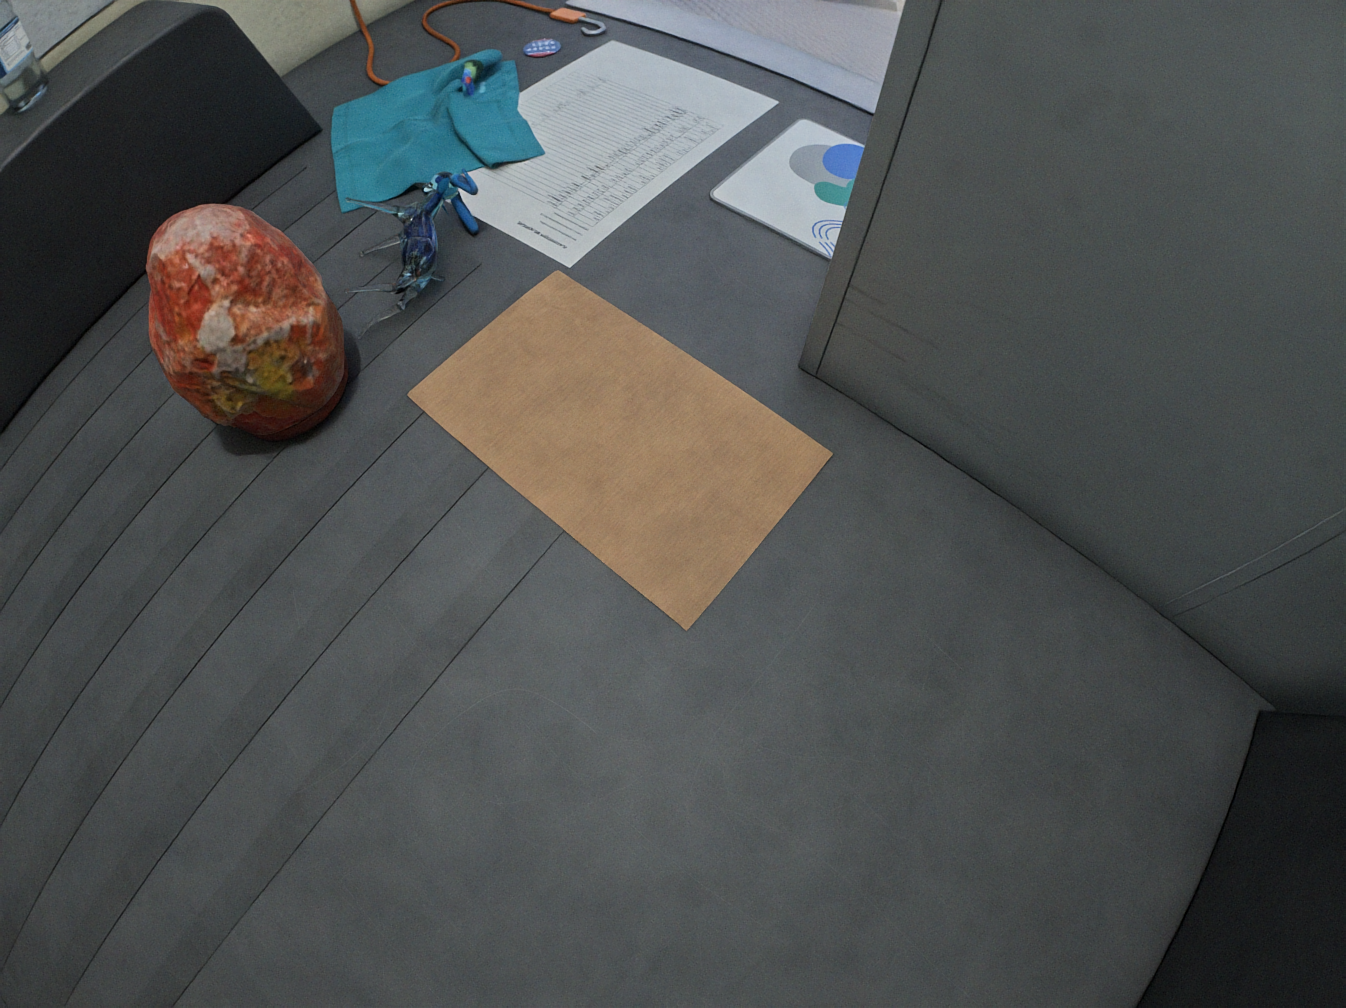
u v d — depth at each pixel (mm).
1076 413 418
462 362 591
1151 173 259
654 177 708
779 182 704
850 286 476
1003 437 488
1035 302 376
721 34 860
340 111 785
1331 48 133
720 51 838
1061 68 251
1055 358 397
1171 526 423
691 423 568
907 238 406
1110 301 335
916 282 431
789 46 853
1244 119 199
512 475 544
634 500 537
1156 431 376
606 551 518
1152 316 321
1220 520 382
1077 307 356
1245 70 180
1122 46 219
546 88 794
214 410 472
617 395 578
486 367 590
